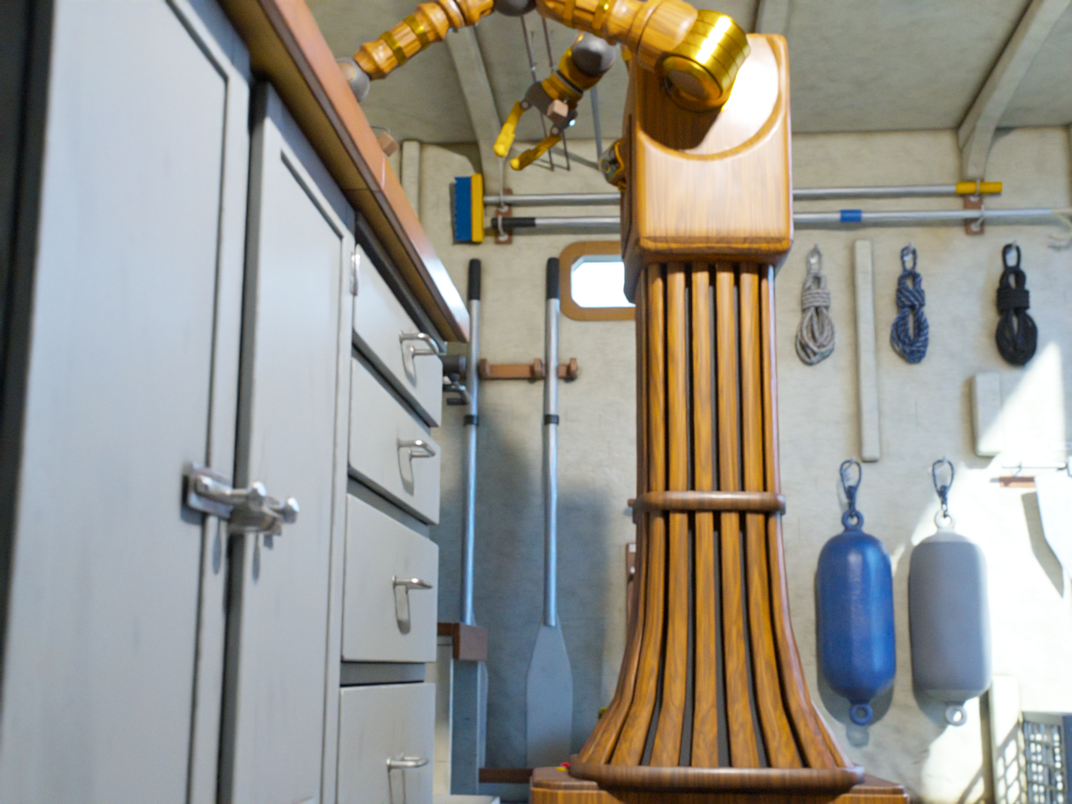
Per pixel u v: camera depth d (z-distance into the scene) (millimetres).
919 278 4048
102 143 923
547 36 3377
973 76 3825
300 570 1428
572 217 4147
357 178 1591
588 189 4267
